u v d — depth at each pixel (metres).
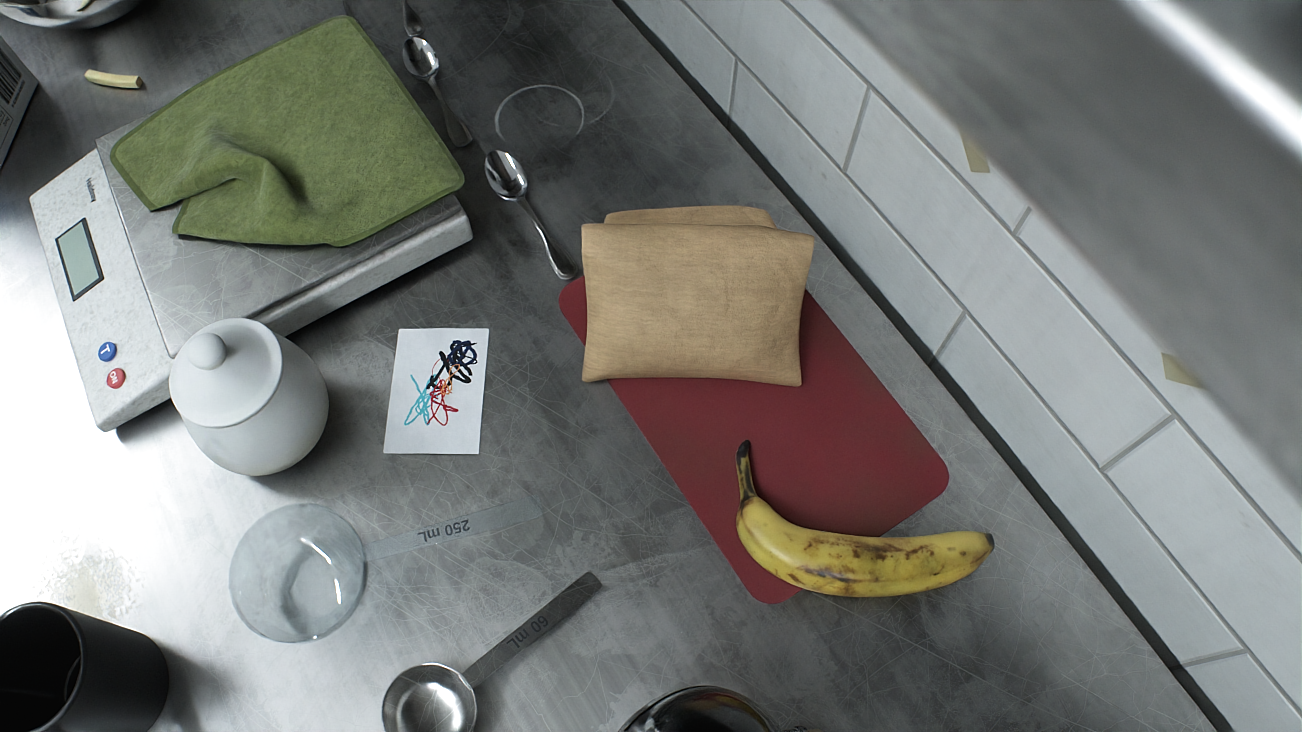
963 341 0.661
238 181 0.683
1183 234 0.082
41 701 0.524
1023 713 0.548
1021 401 0.629
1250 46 0.070
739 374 0.641
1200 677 0.580
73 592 0.587
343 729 0.548
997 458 0.629
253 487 0.624
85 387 0.634
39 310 0.694
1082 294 0.518
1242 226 0.075
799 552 0.563
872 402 0.647
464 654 0.571
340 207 0.668
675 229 0.618
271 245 0.657
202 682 0.560
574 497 0.620
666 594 0.589
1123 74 0.079
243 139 0.703
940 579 0.562
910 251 0.667
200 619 0.580
